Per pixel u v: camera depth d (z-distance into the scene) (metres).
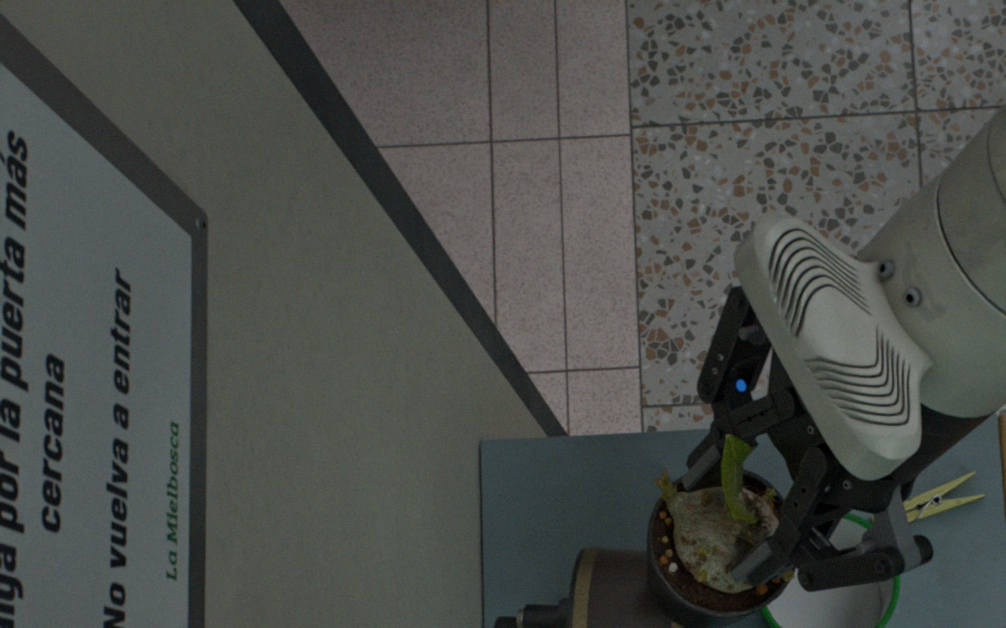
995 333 0.422
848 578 0.534
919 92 1.849
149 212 0.407
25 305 0.338
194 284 0.435
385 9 1.871
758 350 0.556
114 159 0.389
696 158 1.837
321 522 0.568
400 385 0.693
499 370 0.929
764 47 1.860
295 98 0.567
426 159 1.839
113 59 0.414
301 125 0.572
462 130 1.845
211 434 0.466
